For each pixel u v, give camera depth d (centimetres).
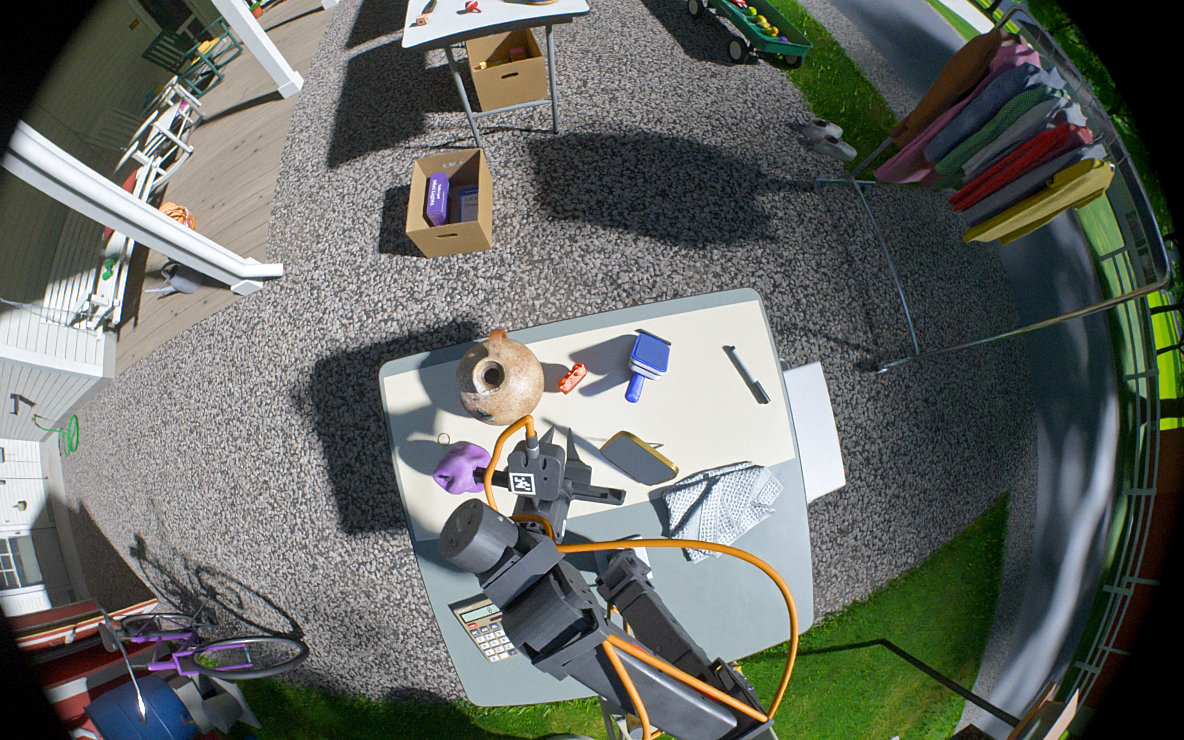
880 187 154.7
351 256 149.2
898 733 116.1
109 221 51.6
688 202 151.2
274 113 163.5
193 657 73.0
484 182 134.9
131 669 36.4
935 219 153.6
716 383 71.3
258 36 103.1
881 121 161.8
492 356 57.3
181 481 137.1
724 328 72.5
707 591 67.0
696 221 150.2
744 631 65.8
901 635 127.6
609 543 29.1
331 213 152.0
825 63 167.3
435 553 67.9
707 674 33.5
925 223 153.0
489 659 64.5
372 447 140.2
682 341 72.2
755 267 148.0
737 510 67.1
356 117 159.3
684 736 24.4
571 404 70.9
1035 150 31.3
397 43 167.5
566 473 40.5
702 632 65.9
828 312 146.1
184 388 142.9
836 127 148.4
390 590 133.7
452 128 156.5
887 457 139.0
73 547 122.0
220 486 137.4
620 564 55.5
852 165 155.9
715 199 151.5
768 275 147.7
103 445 138.0
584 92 158.8
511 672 65.0
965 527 133.5
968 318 146.8
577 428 70.5
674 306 73.0
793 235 150.0
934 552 132.8
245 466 138.8
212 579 131.1
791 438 70.1
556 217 150.2
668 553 68.0
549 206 150.8
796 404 108.9
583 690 64.5
